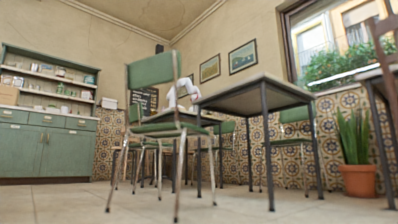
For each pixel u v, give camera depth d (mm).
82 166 2702
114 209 1082
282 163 2035
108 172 3324
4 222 798
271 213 989
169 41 4557
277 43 2468
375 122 1104
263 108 1144
